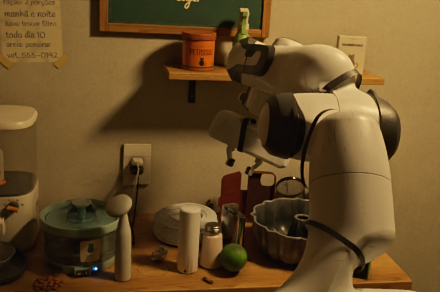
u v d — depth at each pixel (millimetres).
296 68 1016
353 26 1755
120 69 1672
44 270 1442
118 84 1683
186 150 1772
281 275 1489
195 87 1720
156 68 1689
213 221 1642
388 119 938
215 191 1824
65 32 1619
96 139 1716
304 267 779
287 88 1073
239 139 1442
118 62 1666
